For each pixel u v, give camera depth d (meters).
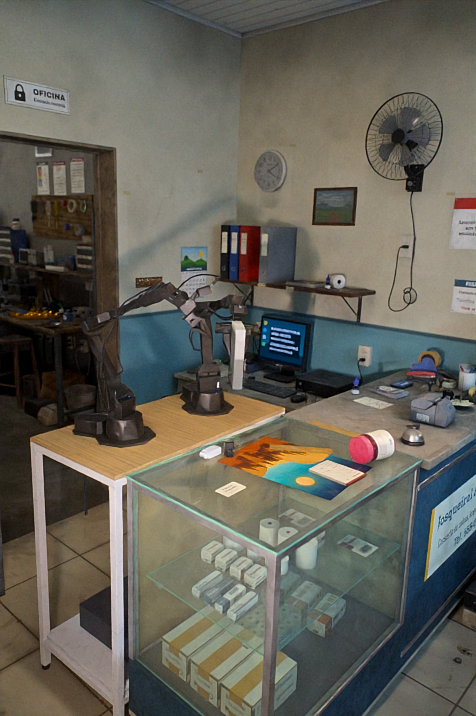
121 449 1.925
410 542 2.001
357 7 3.099
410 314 3.171
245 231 3.529
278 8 3.216
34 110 2.757
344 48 3.207
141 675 1.849
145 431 2.071
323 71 3.315
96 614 2.156
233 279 3.655
